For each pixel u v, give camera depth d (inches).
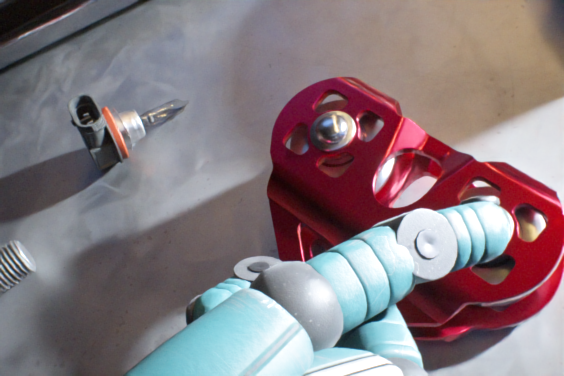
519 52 14.19
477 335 12.00
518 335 11.81
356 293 6.35
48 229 15.61
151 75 16.76
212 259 14.10
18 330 14.66
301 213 12.30
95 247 15.03
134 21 17.73
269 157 14.79
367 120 12.92
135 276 14.44
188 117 15.88
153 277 14.30
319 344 6.12
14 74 18.13
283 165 12.64
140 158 15.75
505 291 10.55
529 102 13.64
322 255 6.58
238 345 5.63
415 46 14.98
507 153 13.31
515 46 14.28
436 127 13.98
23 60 18.26
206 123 15.66
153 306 14.01
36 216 15.86
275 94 15.47
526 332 11.79
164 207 14.98
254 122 15.30
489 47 14.45
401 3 15.59
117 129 14.98
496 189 11.63
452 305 10.74
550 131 13.26
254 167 14.78
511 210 11.08
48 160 16.50
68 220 15.56
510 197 11.18
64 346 14.19
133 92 16.68
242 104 15.61
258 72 15.88
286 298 6.07
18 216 16.01
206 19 17.06
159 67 16.80
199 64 16.48
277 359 5.68
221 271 13.92
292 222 12.37
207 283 13.90
